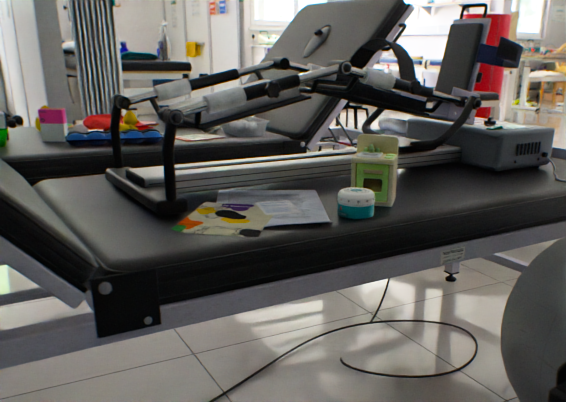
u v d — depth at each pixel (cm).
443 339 179.9
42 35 325.6
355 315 194.8
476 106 141.2
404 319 192.7
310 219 108.9
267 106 120.4
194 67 650.3
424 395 150.6
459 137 158.5
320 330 184.0
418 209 117.7
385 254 111.7
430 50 816.3
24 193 93.5
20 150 171.4
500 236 127.7
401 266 114.2
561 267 115.8
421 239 114.8
